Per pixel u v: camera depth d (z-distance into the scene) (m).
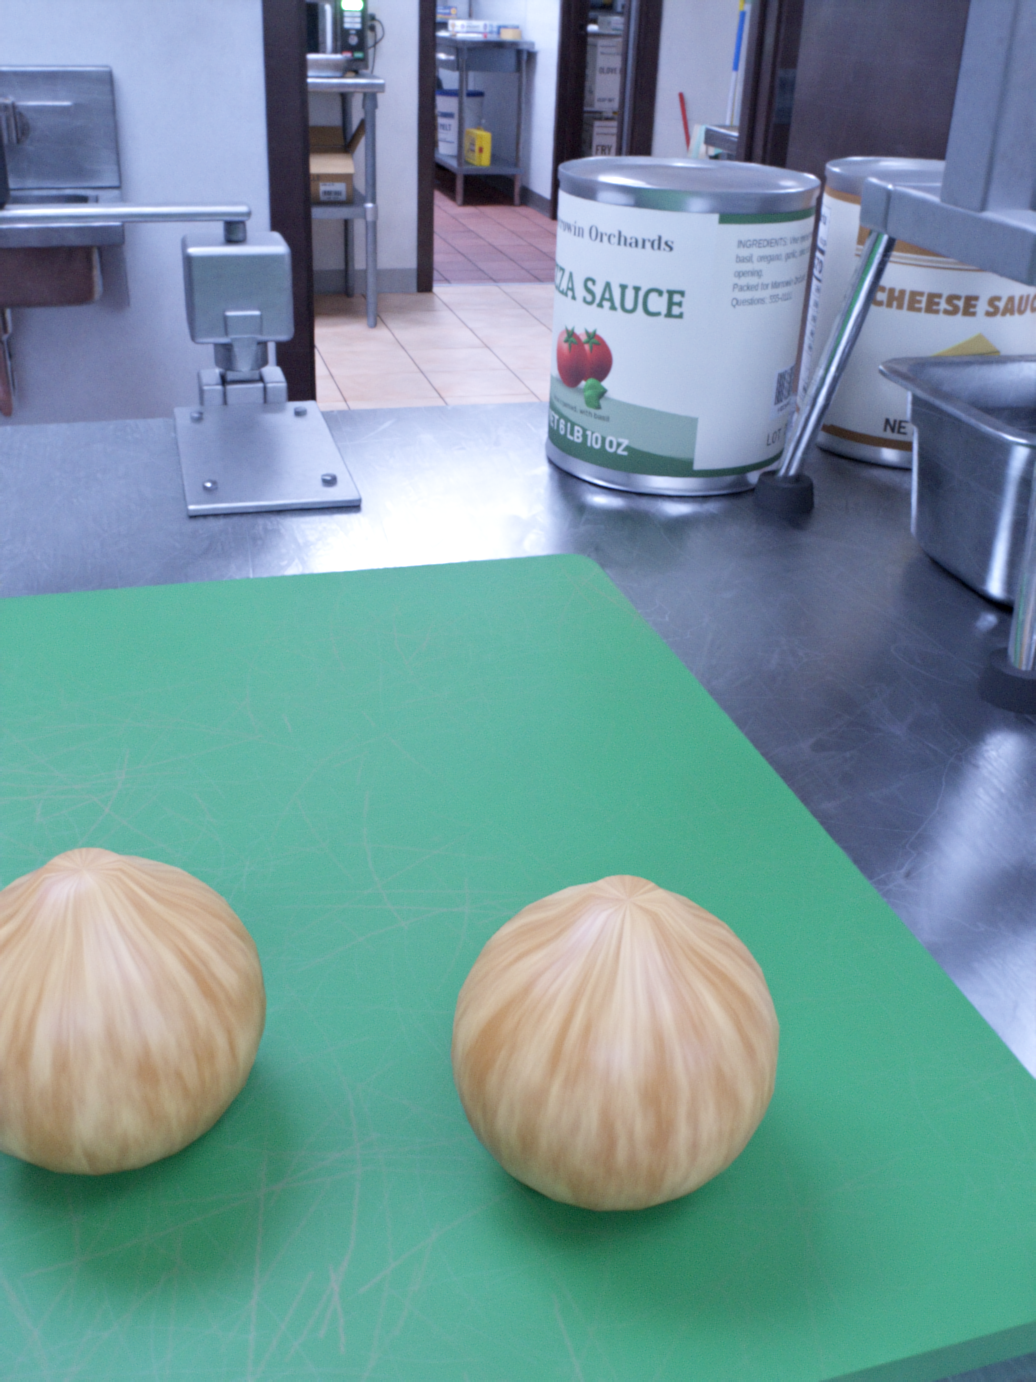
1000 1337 0.297
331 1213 0.319
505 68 7.471
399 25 5.085
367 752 0.508
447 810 0.475
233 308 0.884
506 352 4.744
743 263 0.748
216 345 0.909
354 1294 0.299
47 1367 0.279
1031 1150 0.344
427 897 0.430
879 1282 0.306
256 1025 0.323
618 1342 0.291
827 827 0.498
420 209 5.421
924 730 0.566
